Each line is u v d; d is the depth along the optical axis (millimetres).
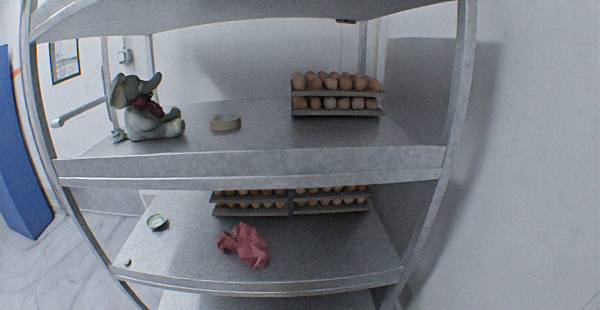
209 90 1110
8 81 611
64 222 1278
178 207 877
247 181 402
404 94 881
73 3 198
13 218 799
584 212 185
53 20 195
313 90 679
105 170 359
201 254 668
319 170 409
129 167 365
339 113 706
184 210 863
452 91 384
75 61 5328
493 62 401
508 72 361
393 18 879
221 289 550
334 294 932
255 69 1095
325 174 413
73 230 1235
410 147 408
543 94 277
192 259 644
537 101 295
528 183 330
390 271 581
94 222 1393
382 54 1055
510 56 345
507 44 344
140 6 341
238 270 629
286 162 396
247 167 392
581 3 123
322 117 729
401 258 919
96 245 467
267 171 399
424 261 732
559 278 209
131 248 632
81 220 421
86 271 951
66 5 194
